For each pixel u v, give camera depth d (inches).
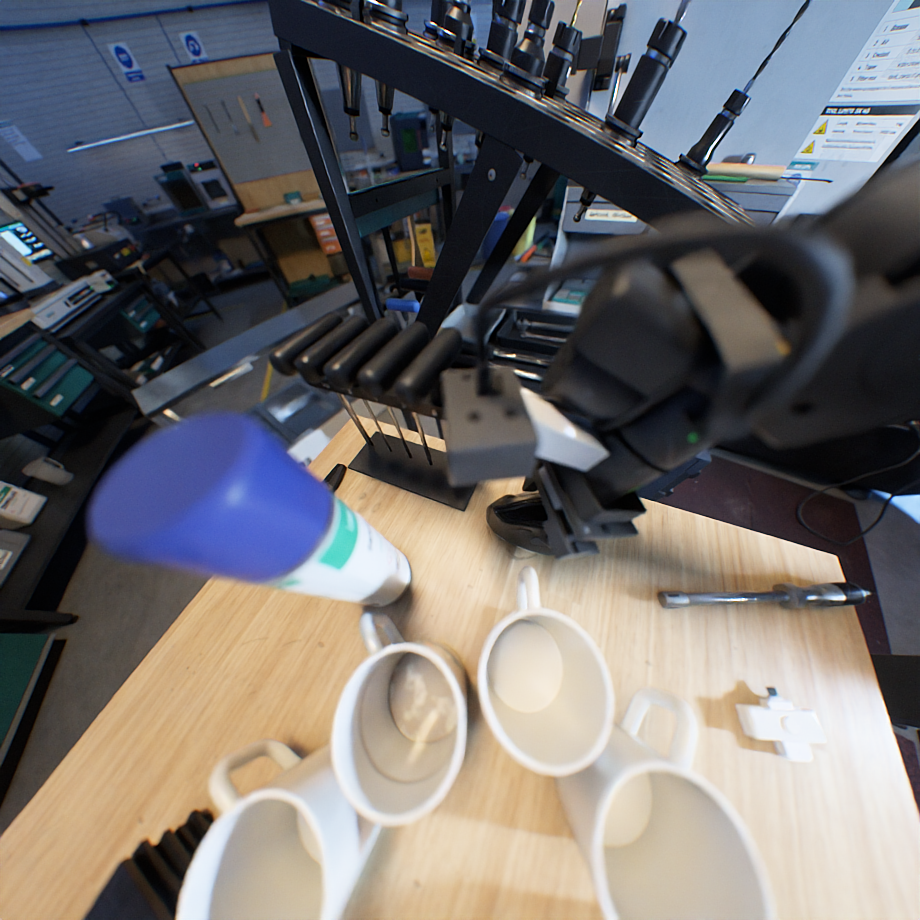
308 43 9.39
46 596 45.50
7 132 90.24
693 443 5.22
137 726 8.19
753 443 46.71
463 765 7.35
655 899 4.63
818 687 7.54
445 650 7.68
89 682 36.81
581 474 6.94
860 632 8.22
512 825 6.55
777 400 3.13
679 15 9.49
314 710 8.34
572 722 6.17
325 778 5.56
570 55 12.91
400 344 7.41
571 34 12.15
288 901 5.09
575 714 6.33
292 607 10.33
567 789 5.76
